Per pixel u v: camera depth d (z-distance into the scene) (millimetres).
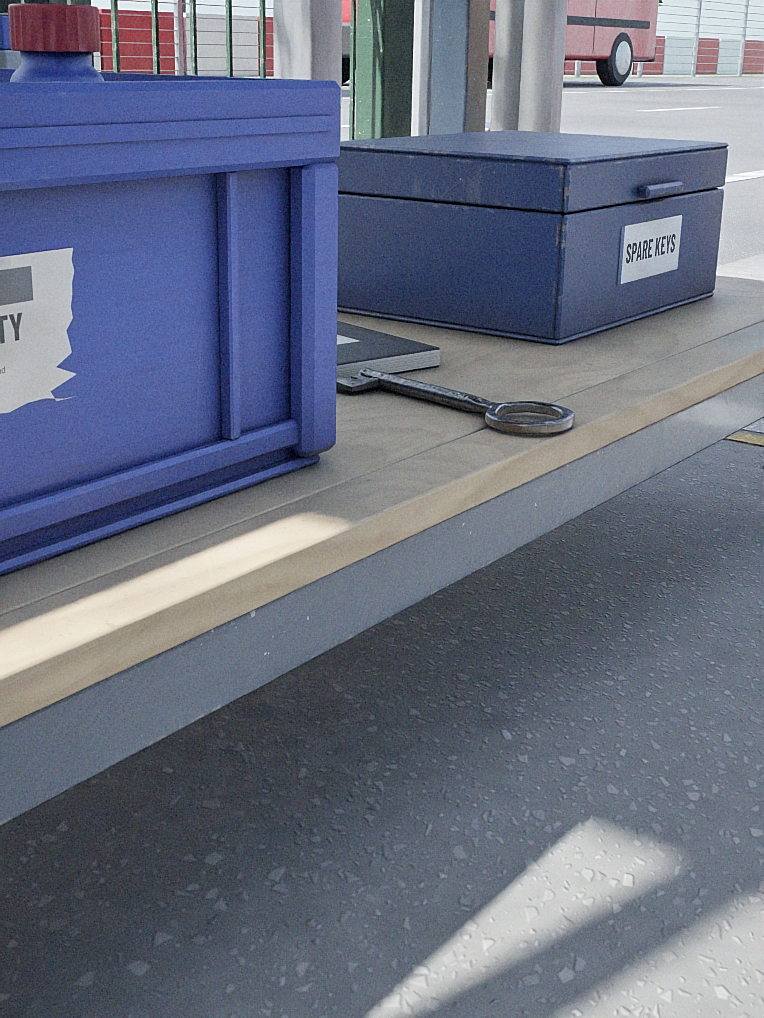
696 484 1276
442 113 1276
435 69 1269
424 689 855
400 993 579
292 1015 564
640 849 687
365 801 726
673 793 740
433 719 817
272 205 575
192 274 544
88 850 677
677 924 629
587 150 931
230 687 508
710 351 885
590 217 889
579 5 16374
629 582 1035
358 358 787
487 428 693
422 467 626
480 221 901
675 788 745
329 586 547
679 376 814
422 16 1570
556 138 1056
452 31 1249
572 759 774
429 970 594
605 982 588
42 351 488
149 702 472
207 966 593
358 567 562
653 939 618
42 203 475
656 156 953
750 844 694
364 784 743
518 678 873
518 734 801
